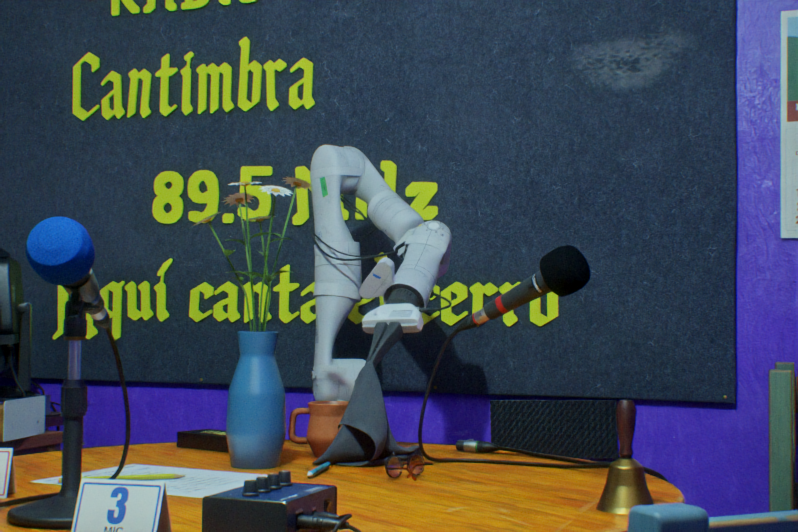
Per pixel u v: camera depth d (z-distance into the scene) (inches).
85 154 113.64
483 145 99.74
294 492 47.46
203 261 108.64
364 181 91.31
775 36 92.82
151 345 110.18
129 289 111.01
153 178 110.88
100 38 113.62
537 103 98.26
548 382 96.92
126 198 111.82
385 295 79.38
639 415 95.19
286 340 105.36
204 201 108.63
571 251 64.35
